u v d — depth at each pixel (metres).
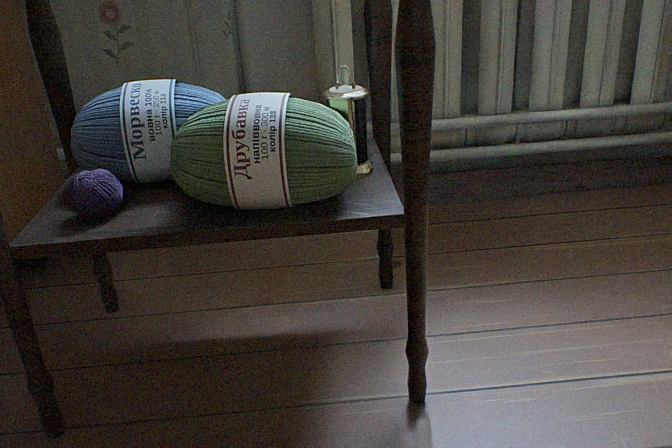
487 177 1.254
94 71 1.126
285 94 0.659
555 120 1.194
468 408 0.725
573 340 0.829
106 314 0.953
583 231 1.109
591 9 1.146
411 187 0.621
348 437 0.695
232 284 1.013
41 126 1.049
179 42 1.116
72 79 1.129
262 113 0.626
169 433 0.717
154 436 0.714
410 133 0.595
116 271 1.075
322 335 0.872
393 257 1.063
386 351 0.831
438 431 0.695
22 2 1.071
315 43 1.217
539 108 1.204
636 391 0.735
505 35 1.140
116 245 0.636
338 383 0.778
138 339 0.889
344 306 0.935
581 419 0.699
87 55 1.114
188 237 0.638
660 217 1.142
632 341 0.820
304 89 1.297
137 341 0.884
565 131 1.260
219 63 1.136
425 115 0.588
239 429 0.716
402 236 1.133
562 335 0.840
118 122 0.710
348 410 0.734
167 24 1.102
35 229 0.662
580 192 1.264
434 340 0.846
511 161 1.396
